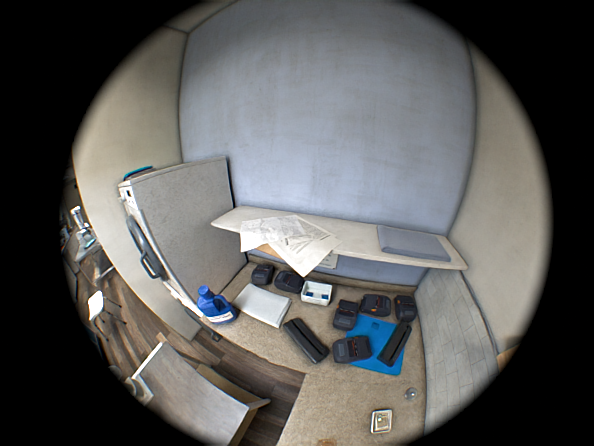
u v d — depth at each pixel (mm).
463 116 306
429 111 372
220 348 1031
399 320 626
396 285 805
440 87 291
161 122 599
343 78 424
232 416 239
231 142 714
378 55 317
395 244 498
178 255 528
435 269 621
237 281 917
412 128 439
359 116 493
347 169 617
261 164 728
